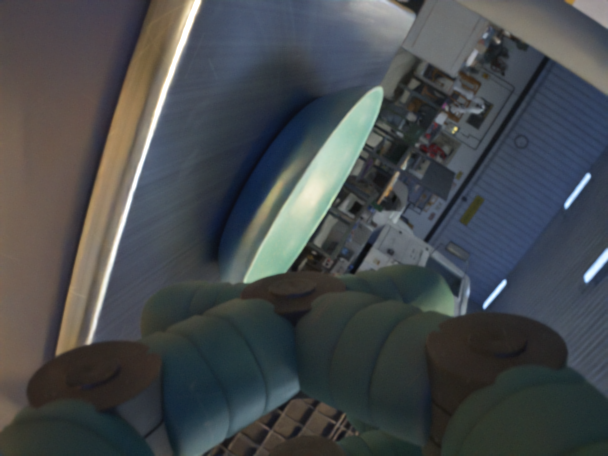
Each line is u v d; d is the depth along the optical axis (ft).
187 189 0.545
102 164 0.427
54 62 0.447
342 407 0.221
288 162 0.667
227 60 0.448
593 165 43.628
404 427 0.195
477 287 53.464
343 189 27.973
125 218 0.450
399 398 0.193
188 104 0.431
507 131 45.879
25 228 0.542
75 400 0.166
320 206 1.109
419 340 0.199
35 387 0.178
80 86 0.445
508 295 47.847
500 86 44.487
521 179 47.112
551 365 0.167
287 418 7.269
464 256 26.239
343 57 0.815
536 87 43.186
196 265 0.746
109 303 0.521
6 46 0.463
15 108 0.486
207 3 0.359
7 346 0.647
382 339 0.209
